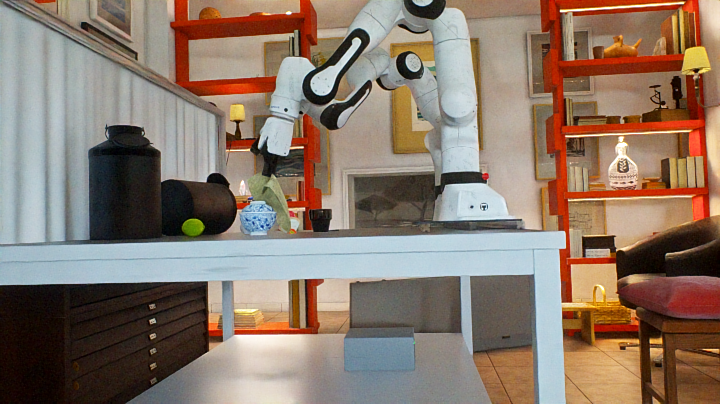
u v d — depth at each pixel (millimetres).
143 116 2179
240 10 4819
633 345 3327
